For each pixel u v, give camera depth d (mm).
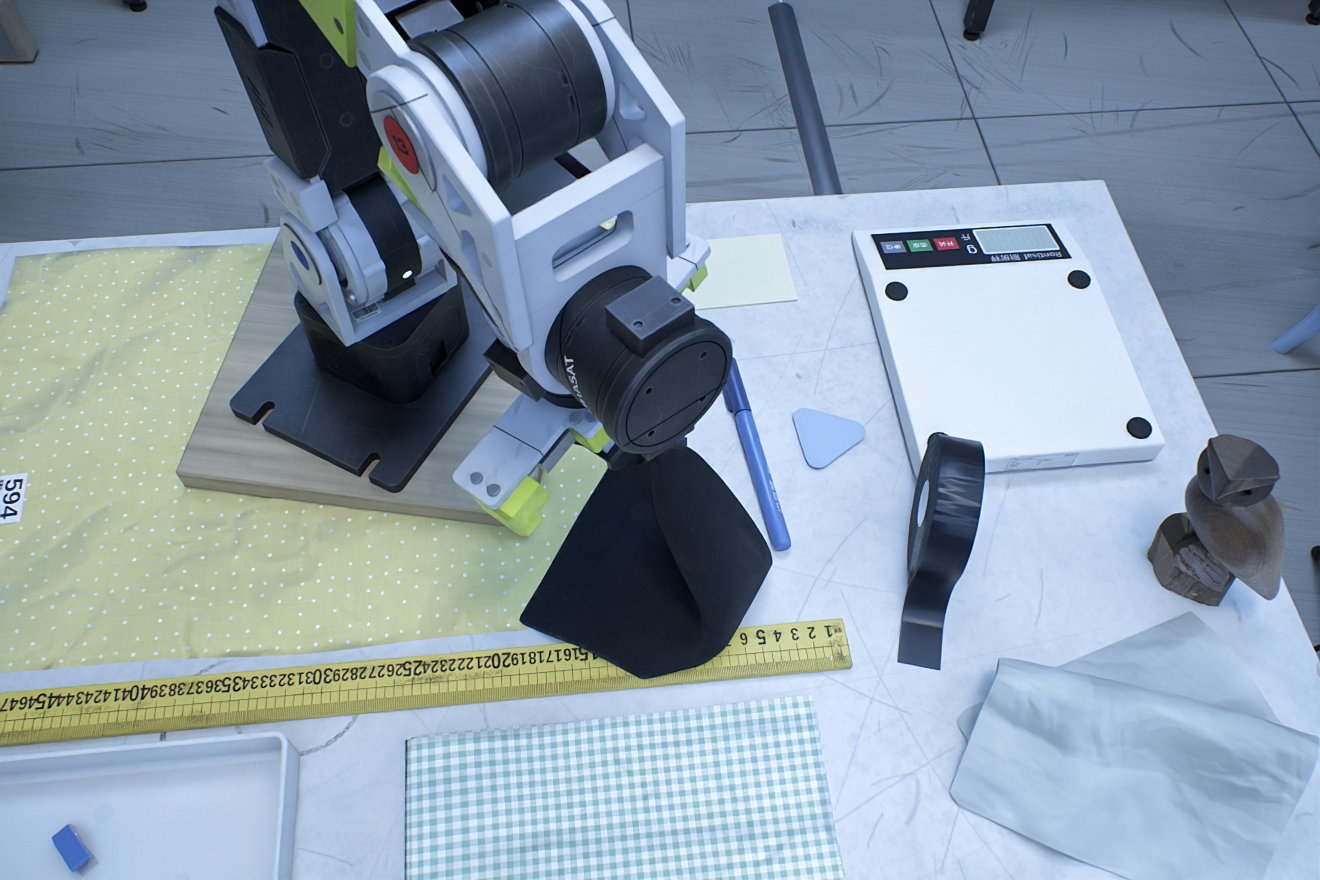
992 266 782
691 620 646
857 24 2165
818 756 607
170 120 1965
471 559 670
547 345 410
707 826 585
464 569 666
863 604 662
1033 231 811
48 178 1880
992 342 744
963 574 675
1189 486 612
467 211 363
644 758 604
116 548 668
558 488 699
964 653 647
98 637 637
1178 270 1835
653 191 396
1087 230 835
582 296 401
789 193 1908
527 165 378
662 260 426
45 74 2023
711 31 2141
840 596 665
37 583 654
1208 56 2141
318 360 701
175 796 586
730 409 731
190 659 632
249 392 699
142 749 576
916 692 633
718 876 571
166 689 617
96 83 2013
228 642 638
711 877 571
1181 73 2111
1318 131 2032
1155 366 766
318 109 530
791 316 781
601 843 579
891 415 737
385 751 607
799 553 680
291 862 569
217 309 770
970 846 587
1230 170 1969
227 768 595
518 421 510
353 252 579
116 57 2053
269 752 598
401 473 670
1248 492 587
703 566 610
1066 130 2014
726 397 737
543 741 607
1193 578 657
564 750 605
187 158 1915
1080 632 656
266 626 644
